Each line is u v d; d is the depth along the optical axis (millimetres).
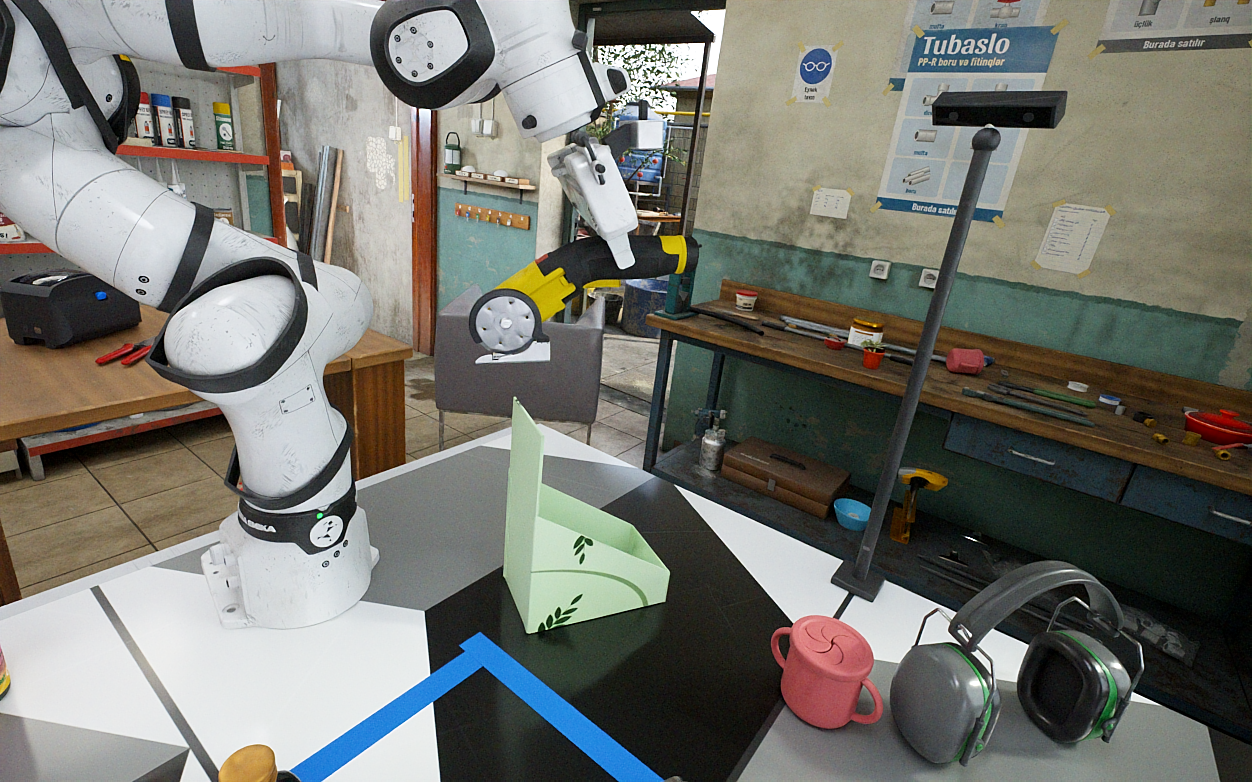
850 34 2201
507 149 3347
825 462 2601
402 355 1367
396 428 1436
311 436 618
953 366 1915
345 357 1263
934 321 721
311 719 569
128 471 2407
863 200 2292
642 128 545
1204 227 1751
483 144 3451
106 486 2295
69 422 917
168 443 2648
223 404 538
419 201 3847
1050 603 1872
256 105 2872
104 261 554
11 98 516
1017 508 2193
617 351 4723
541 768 548
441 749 555
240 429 594
